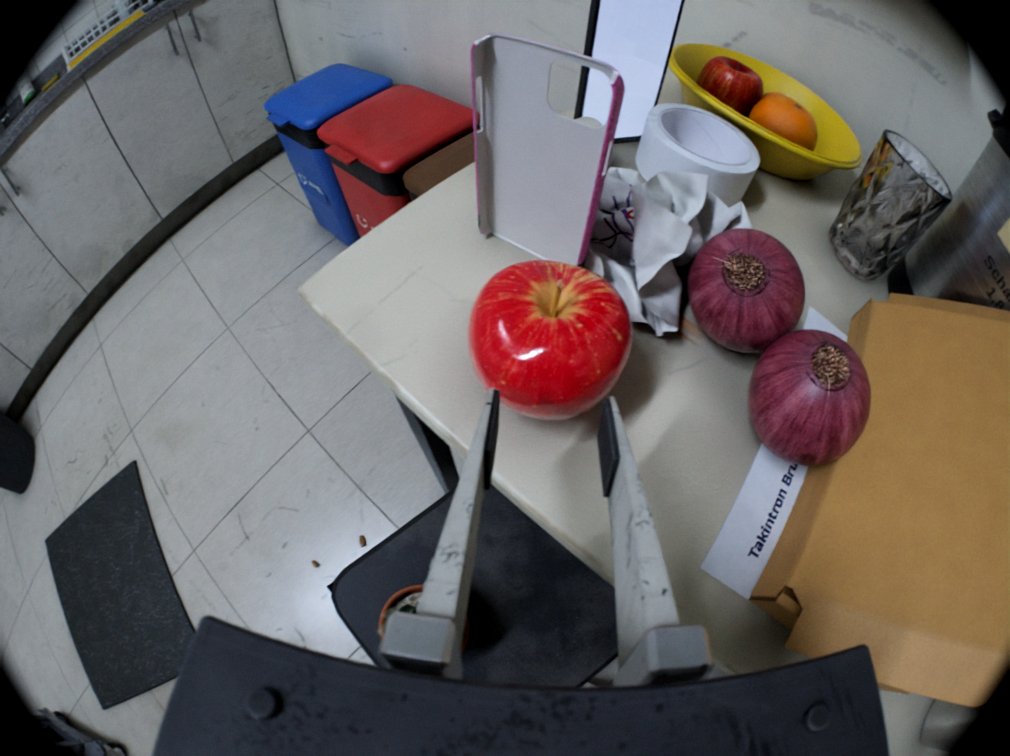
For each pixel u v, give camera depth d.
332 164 0.862
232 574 0.851
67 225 0.818
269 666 0.059
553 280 0.201
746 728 0.051
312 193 1.092
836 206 0.344
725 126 0.307
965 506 0.125
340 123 0.770
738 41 0.396
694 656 0.074
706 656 0.074
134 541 0.840
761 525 0.216
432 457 0.585
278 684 0.057
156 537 0.858
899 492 0.161
